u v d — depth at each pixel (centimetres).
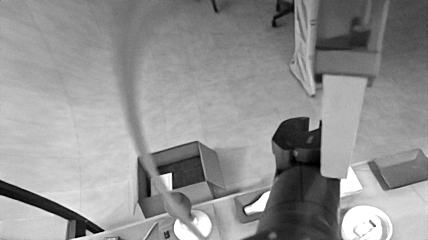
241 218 72.8
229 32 275.5
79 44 240.3
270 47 264.6
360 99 17.3
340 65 15.9
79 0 261.5
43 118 201.0
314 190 19.9
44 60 226.1
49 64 225.2
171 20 274.4
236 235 73.0
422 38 279.0
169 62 246.7
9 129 193.2
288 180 21.0
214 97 223.4
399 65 256.0
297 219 17.1
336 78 16.4
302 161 23.7
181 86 230.9
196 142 172.7
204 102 220.1
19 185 174.1
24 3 246.7
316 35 15.6
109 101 216.8
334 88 16.9
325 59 15.8
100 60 236.6
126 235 72.0
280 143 23.6
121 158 189.5
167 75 237.8
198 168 173.7
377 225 73.1
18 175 177.5
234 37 271.7
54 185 175.8
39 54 227.8
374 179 83.3
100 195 173.8
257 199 77.7
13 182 174.9
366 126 210.3
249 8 297.2
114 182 179.1
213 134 201.8
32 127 196.2
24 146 188.2
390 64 256.2
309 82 219.3
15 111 200.7
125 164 186.9
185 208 60.4
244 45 265.4
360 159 193.8
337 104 17.7
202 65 246.9
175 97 223.4
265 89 229.4
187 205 60.7
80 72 227.0
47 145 190.5
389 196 80.5
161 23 270.3
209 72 241.6
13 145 187.7
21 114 200.2
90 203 170.5
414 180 83.4
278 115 213.3
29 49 228.1
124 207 169.8
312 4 173.3
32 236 131.3
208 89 228.9
